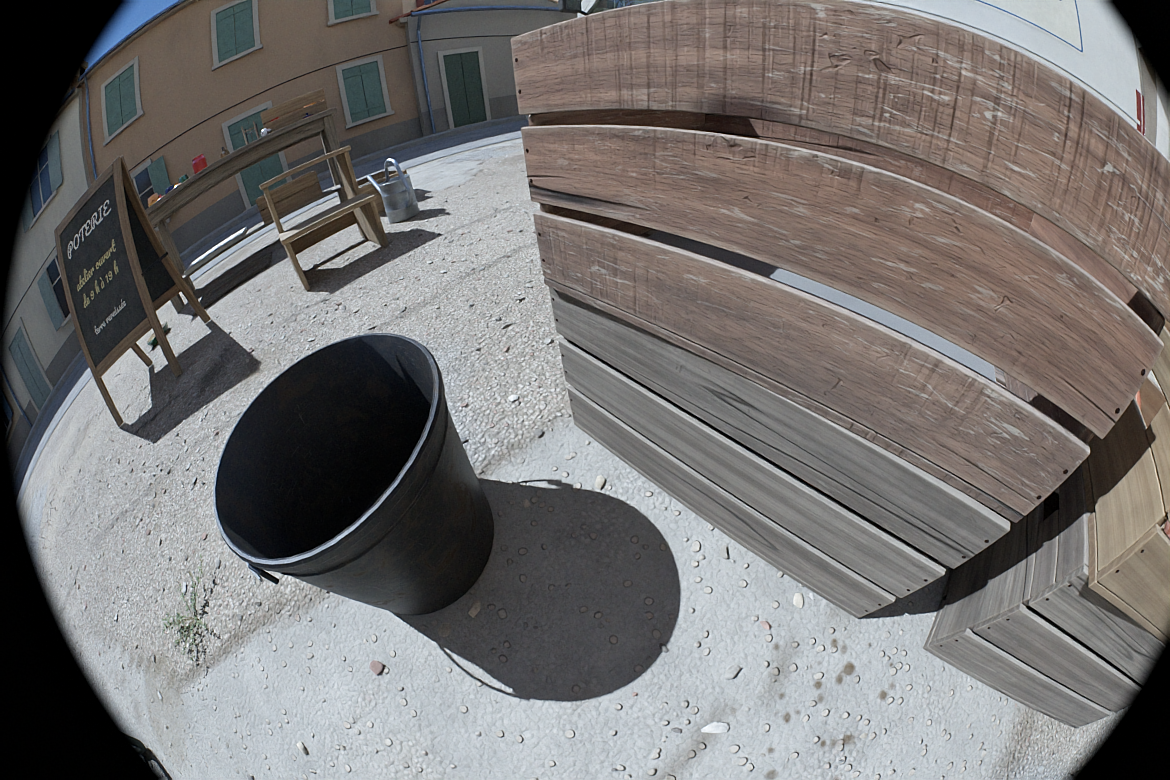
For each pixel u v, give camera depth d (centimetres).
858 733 21.1
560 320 43.3
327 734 19.8
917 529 21.2
